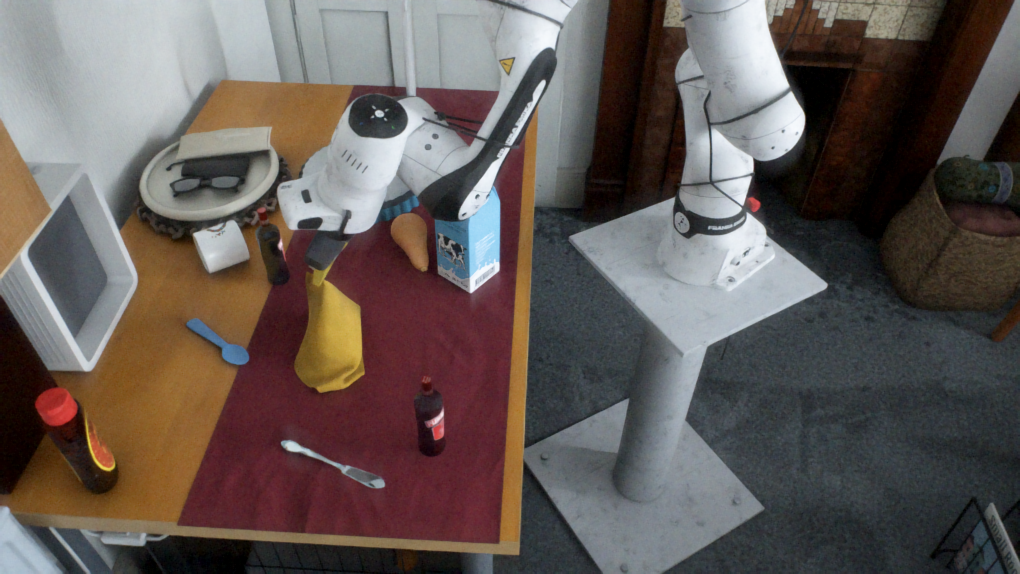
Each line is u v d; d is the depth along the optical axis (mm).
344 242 1035
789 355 2231
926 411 2092
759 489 1897
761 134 1050
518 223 1478
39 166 1122
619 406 2061
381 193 956
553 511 1838
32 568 1017
